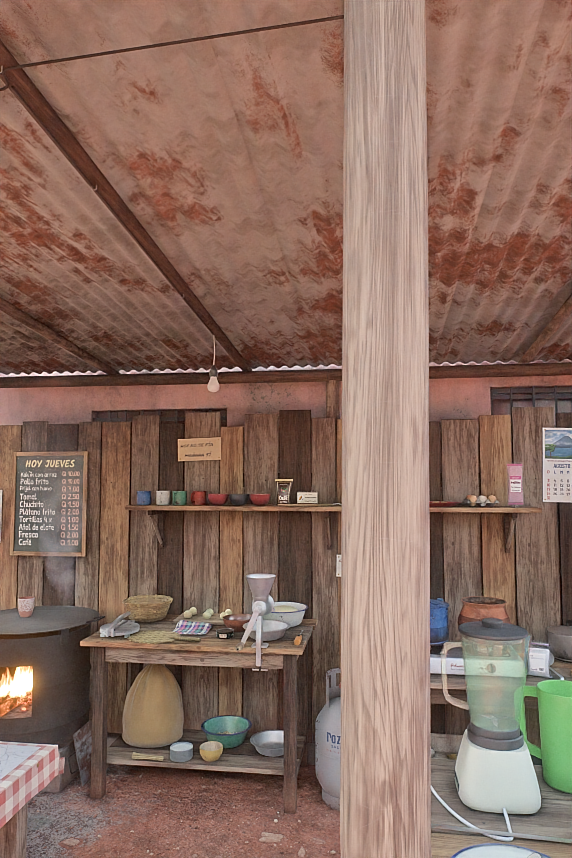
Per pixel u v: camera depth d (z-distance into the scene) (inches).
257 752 121.34
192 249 90.15
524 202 76.07
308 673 137.26
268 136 65.08
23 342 135.93
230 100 59.88
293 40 52.00
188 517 143.65
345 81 24.39
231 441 143.38
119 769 127.85
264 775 125.36
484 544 133.87
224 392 154.72
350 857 22.10
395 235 22.37
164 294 106.55
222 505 136.19
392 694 21.66
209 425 144.48
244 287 104.10
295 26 50.38
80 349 134.50
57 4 48.68
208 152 66.91
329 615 137.42
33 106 56.51
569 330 123.30
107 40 52.72
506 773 52.31
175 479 144.69
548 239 85.27
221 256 92.89
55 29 51.39
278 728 147.01
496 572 133.11
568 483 132.08
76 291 105.94
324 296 106.93
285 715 112.25
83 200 76.93
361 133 23.10
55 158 68.99
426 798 22.26
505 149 66.39
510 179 71.62
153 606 130.12
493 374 136.14
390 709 21.65
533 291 103.87
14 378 152.07
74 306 114.57
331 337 128.55
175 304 111.29
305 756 129.05
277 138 65.32
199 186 73.56
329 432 140.29
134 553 144.81
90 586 145.81
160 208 78.43
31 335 130.04
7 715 118.79
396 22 22.97
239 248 90.47
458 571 134.21
